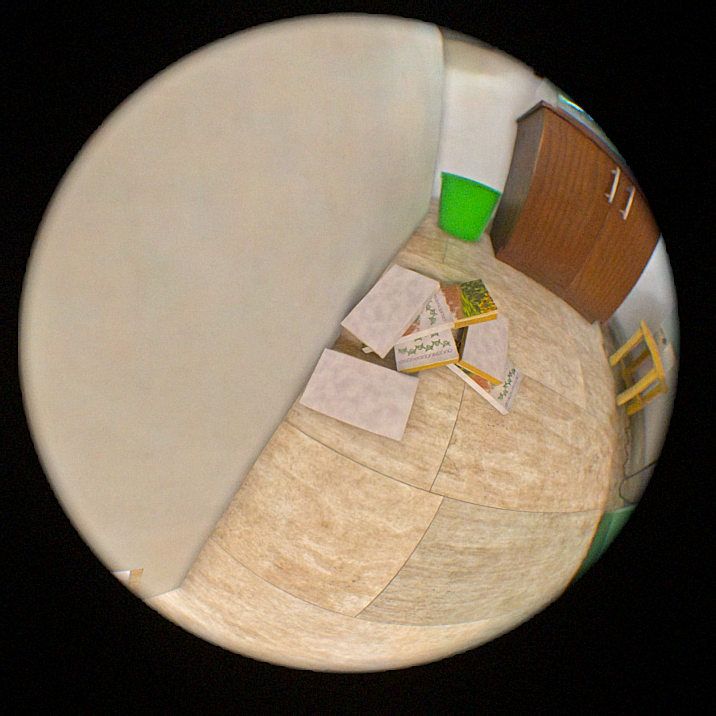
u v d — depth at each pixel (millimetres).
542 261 415
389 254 482
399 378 301
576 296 374
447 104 290
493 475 214
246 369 174
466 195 488
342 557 161
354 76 59
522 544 102
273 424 268
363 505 215
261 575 122
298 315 225
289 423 290
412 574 129
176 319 89
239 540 161
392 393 291
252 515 195
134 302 57
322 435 280
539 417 254
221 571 105
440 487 220
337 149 133
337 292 296
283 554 158
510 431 253
